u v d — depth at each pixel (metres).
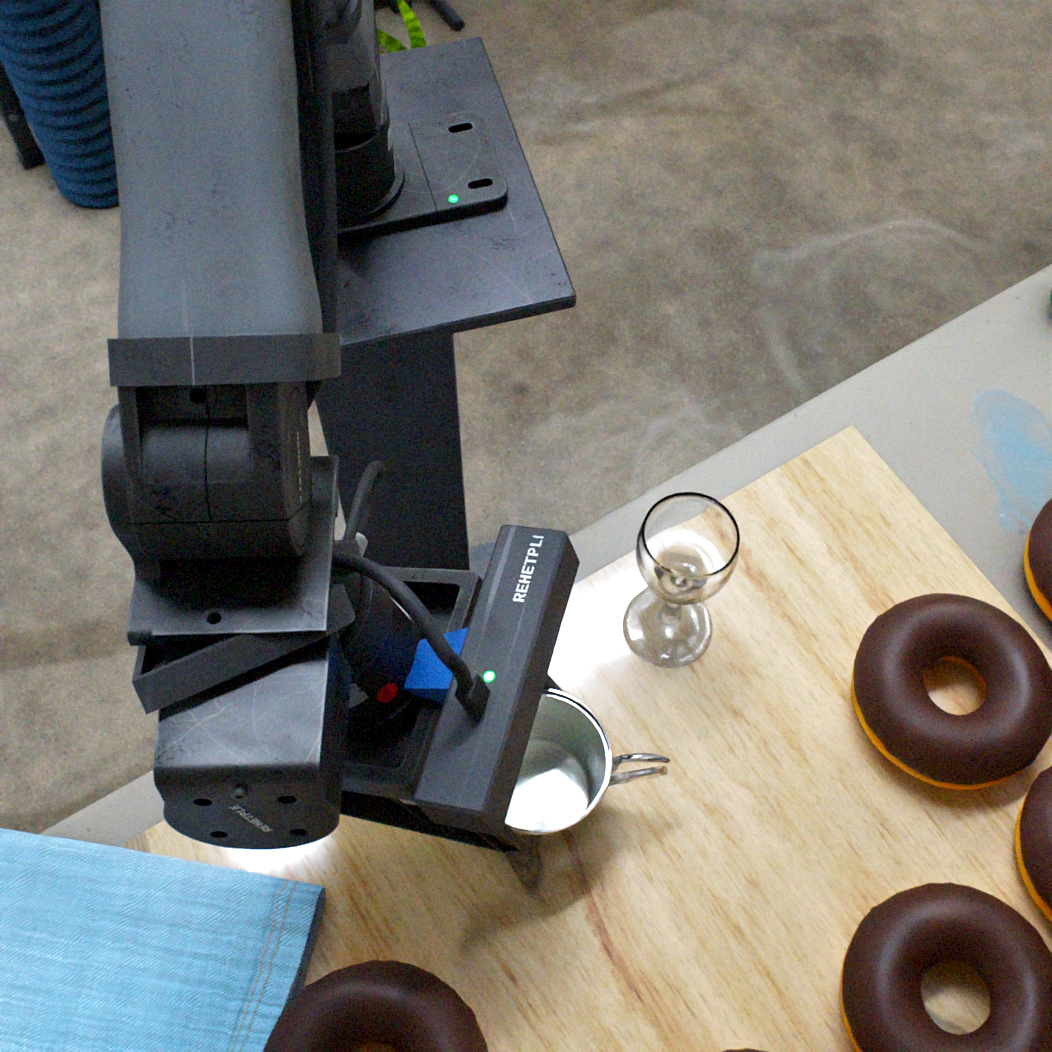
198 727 0.429
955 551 0.724
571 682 0.686
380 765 0.546
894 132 2.117
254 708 0.433
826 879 0.638
